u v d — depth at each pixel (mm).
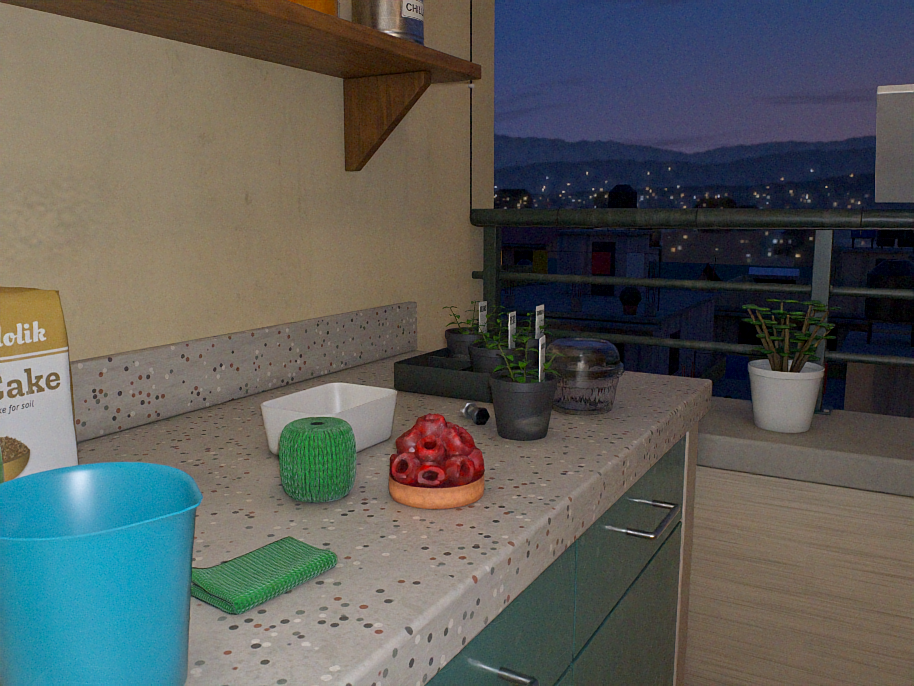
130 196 1033
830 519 1329
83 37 955
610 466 891
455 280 1797
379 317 1507
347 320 1421
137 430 1027
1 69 871
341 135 1404
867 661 1327
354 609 563
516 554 679
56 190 941
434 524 718
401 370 1243
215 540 681
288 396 965
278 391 1254
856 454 1253
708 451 1368
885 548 1291
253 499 780
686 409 1189
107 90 990
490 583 639
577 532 810
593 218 1684
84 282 984
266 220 1257
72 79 947
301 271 1339
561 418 1088
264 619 548
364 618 550
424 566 632
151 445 960
